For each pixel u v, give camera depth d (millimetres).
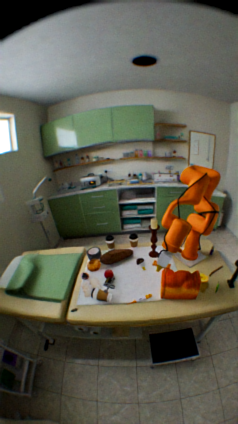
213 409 613
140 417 630
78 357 1022
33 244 1679
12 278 763
